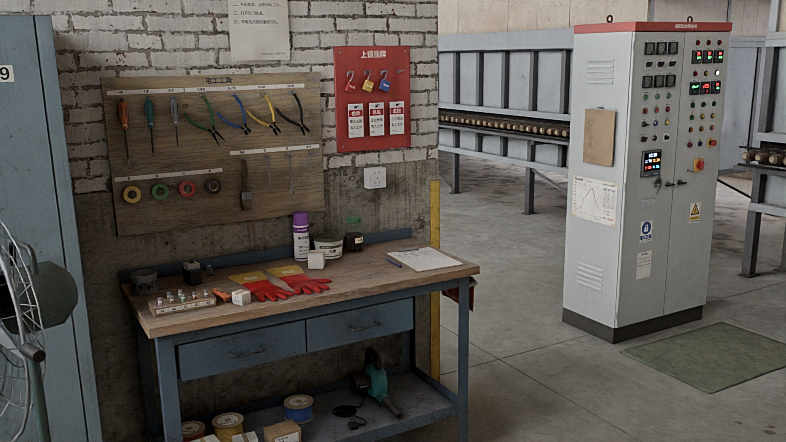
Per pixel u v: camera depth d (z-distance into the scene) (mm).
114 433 2797
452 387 3661
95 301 2663
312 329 2552
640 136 3906
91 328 2675
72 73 2477
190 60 2663
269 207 2910
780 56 4997
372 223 3183
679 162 4104
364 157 3101
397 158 3184
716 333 4280
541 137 6801
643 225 4059
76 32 2459
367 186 3093
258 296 2481
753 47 6641
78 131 2523
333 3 2894
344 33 2943
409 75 3108
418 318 3411
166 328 2256
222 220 2824
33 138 2047
